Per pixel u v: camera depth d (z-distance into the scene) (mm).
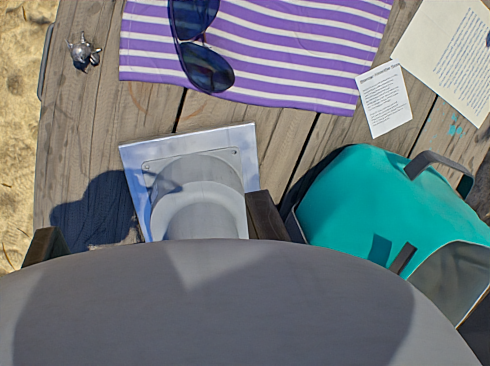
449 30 474
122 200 512
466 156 599
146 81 436
